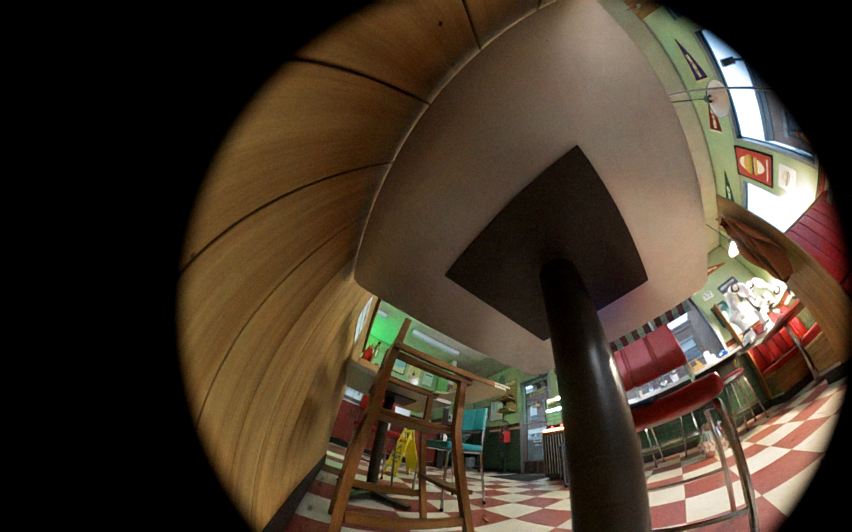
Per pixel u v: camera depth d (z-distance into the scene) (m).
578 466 0.121
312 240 0.139
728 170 0.916
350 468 0.248
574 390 0.166
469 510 0.376
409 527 0.240
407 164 0.191
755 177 0.582
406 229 0.270
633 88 0.102
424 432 0.720
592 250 0.301
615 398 0.145
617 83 0.103
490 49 0.081
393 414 0.454
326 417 0.615
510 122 0.163
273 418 0.121
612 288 0.365
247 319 0.063
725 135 0.605
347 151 0.101
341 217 0.178
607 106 0.133
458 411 0.604
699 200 0.203
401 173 0.199
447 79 0.118
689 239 0.267
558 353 0.209
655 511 0.402
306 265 0.150
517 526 0.567
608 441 0.120
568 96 0.131
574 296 0.241
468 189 0.232
